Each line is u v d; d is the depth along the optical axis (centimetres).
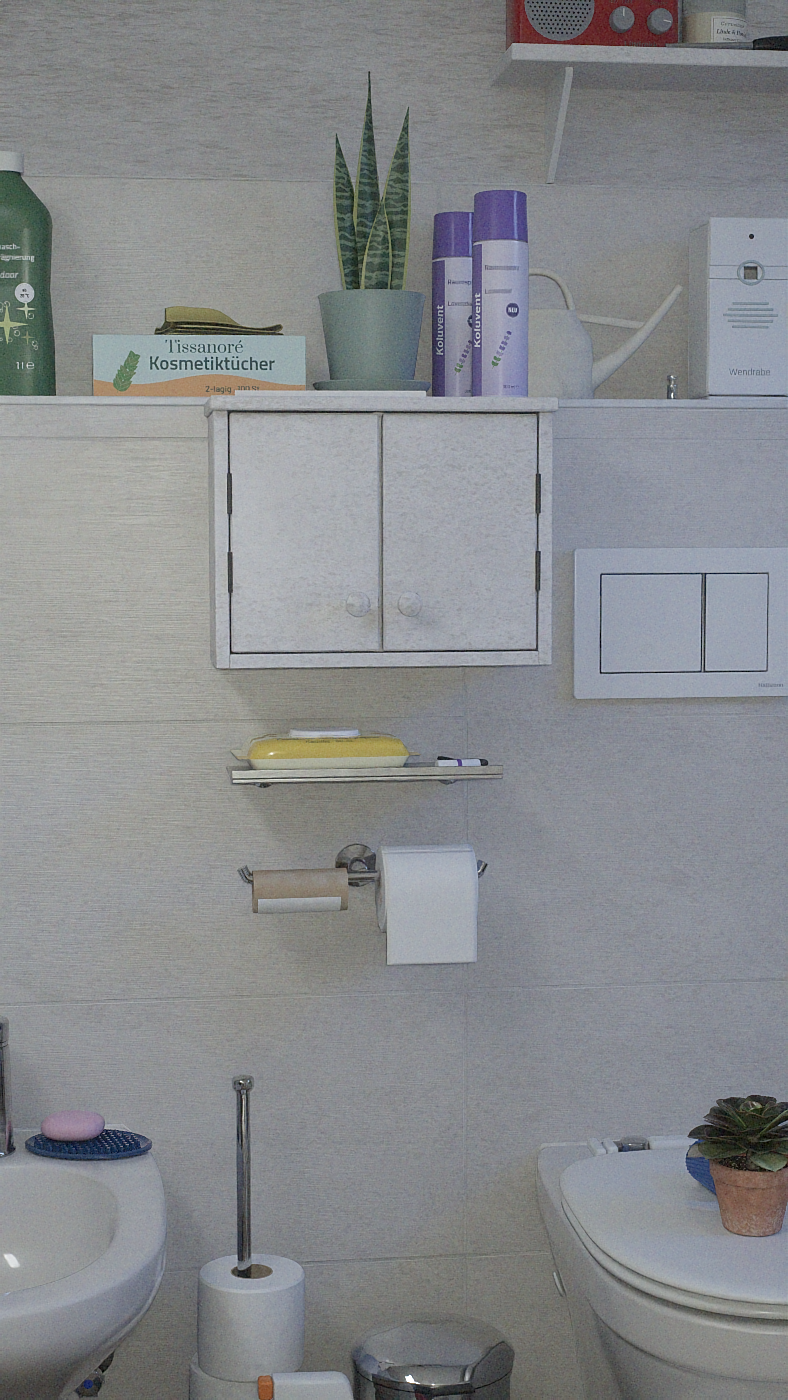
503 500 205.4
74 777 216.0
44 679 214.7
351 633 204.5
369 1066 222.7
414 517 204.4
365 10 232.5
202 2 230.1
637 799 224.2
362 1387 209.7
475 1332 212.8
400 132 223.5
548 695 221.9
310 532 203.2
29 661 214.4
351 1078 222.6
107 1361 220.9
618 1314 184.5
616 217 237.2
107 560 214.6
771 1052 228.6
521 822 222.7
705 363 229.2
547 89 234.7
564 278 237.0
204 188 230.8
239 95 231.5
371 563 204.2
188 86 230.7
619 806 224.0
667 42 227.8
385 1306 225.2
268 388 219.2
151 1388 222.5
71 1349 172.2
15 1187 206.5
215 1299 208.6
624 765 223.7
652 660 221.6
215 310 221.3
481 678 220.8
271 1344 208.3
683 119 238.3
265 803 218.9
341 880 211.7
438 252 229.4
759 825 226.3
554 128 231.2
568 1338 228.3
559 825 223.3
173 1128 220.5
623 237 237.5
